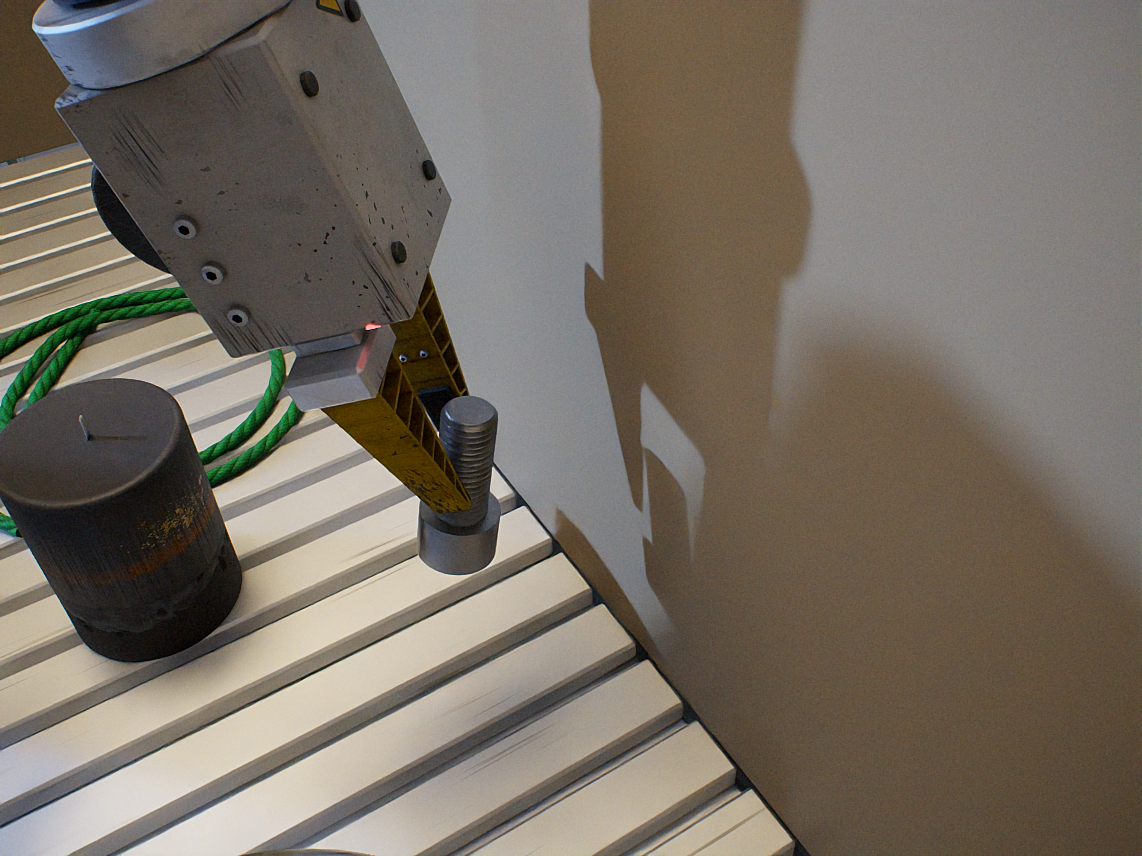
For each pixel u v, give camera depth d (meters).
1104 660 0.231
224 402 0.597
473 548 0.393
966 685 0.277
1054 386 0.213
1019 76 0.193
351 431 0.337
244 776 0.440
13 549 0.531
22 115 0.784
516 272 0.431
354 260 0.291
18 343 0.636
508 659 0.470
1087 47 0.179
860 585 0.302
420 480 0.362
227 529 0.529
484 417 0.370
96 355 0.630
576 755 0.436
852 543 0.297
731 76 0.264
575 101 0.336
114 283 0.682
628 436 0.399
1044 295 0.207
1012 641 0.255
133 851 0.412
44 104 0.787
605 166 0.335
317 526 0.531
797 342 0.283
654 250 0.329
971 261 0.220
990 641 0.262
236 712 0.456
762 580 0.351
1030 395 0.220
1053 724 0.253
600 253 0.361
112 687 0.471
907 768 0.318
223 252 0.294
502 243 0.432
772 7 0.242
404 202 0.311
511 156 0.393
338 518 0.536
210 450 0.559
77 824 0.421
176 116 0.266
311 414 0.588
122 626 0.456
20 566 0.516
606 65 0.312
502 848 0.409
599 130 0.330
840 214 0.249
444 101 0.427
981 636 0.264
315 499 0.542
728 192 0.284
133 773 0.436
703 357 0.329
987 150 0.205
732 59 0.261
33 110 0.786
